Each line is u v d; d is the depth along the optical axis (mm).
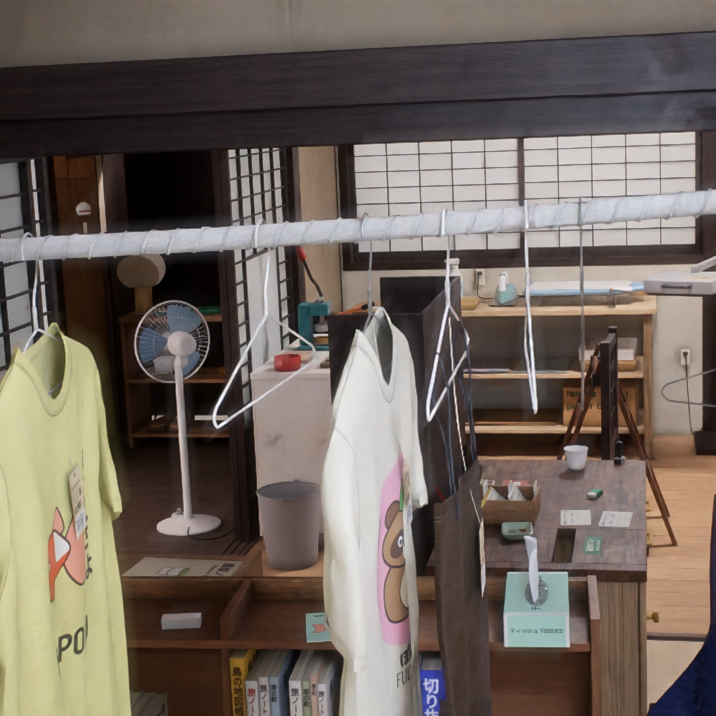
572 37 2492
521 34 2508
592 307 6942
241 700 2667
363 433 1492
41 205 4035
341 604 1434
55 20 2666
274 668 2685
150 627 2747
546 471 4016
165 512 6449
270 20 2589
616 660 3214
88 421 1850
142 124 2641
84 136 2667
